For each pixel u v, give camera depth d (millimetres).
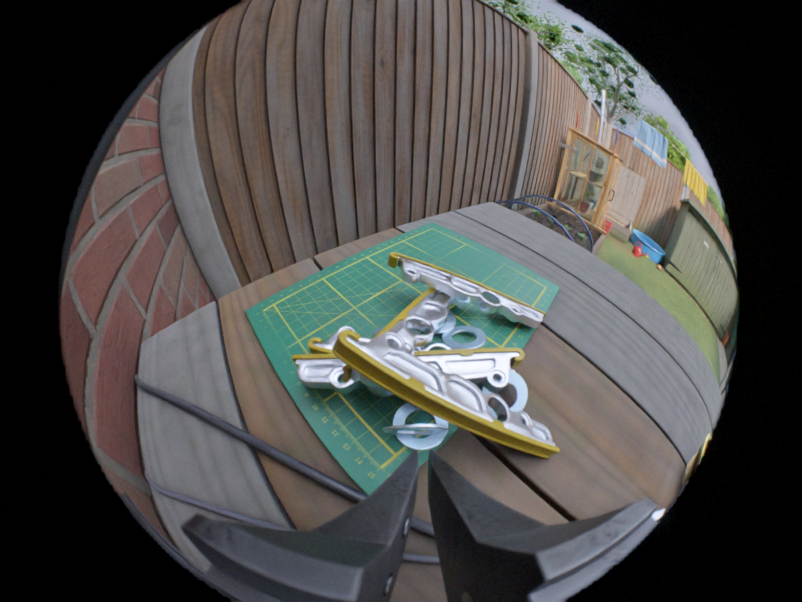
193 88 249
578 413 117
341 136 631
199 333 161
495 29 530
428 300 160
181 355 142
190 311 373
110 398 70
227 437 105
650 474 63
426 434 110
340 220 821
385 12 351
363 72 513
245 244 641
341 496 91
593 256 271
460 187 1113
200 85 259
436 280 167
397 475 62
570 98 1222
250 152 491
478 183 1175
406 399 91
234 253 634
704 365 106
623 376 132
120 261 141
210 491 76
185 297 367
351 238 904
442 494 54
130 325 144
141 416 93
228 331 165
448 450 110
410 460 74
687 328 1193
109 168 77
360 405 127
